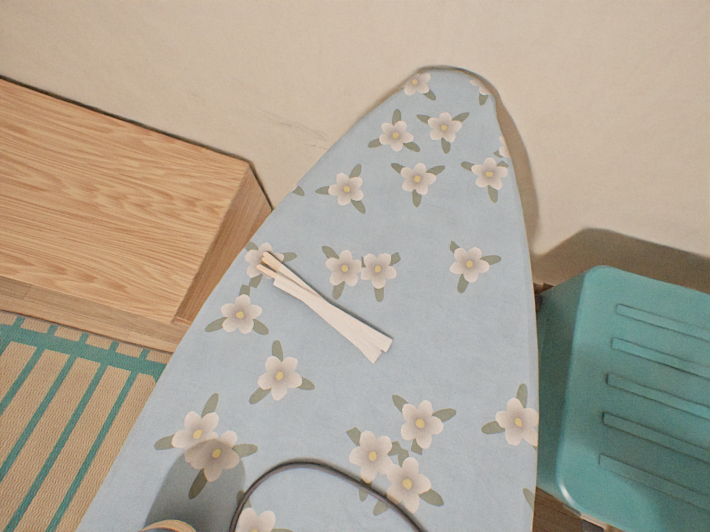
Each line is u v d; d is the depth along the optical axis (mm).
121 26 750
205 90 835
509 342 451
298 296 454
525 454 419
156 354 1302
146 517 397
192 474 406
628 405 631
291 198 496
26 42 912
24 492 1197
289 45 644
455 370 440
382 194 501
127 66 857
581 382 638
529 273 478
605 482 600
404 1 516
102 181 996
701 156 607
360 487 401
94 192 987
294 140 895
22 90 1058
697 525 591
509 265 477
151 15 697
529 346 451
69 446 1227
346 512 400
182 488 403
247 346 442
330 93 712
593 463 606
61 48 884
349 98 707
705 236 773
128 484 404
